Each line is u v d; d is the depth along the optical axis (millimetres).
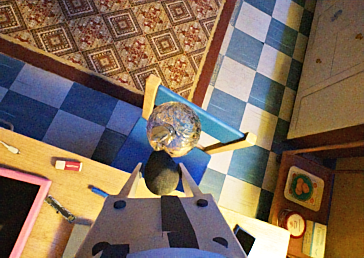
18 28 1285
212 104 1527
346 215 1360
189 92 1495
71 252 496
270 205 1497
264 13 1817
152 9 1543
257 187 1497
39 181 513
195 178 936
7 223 482
